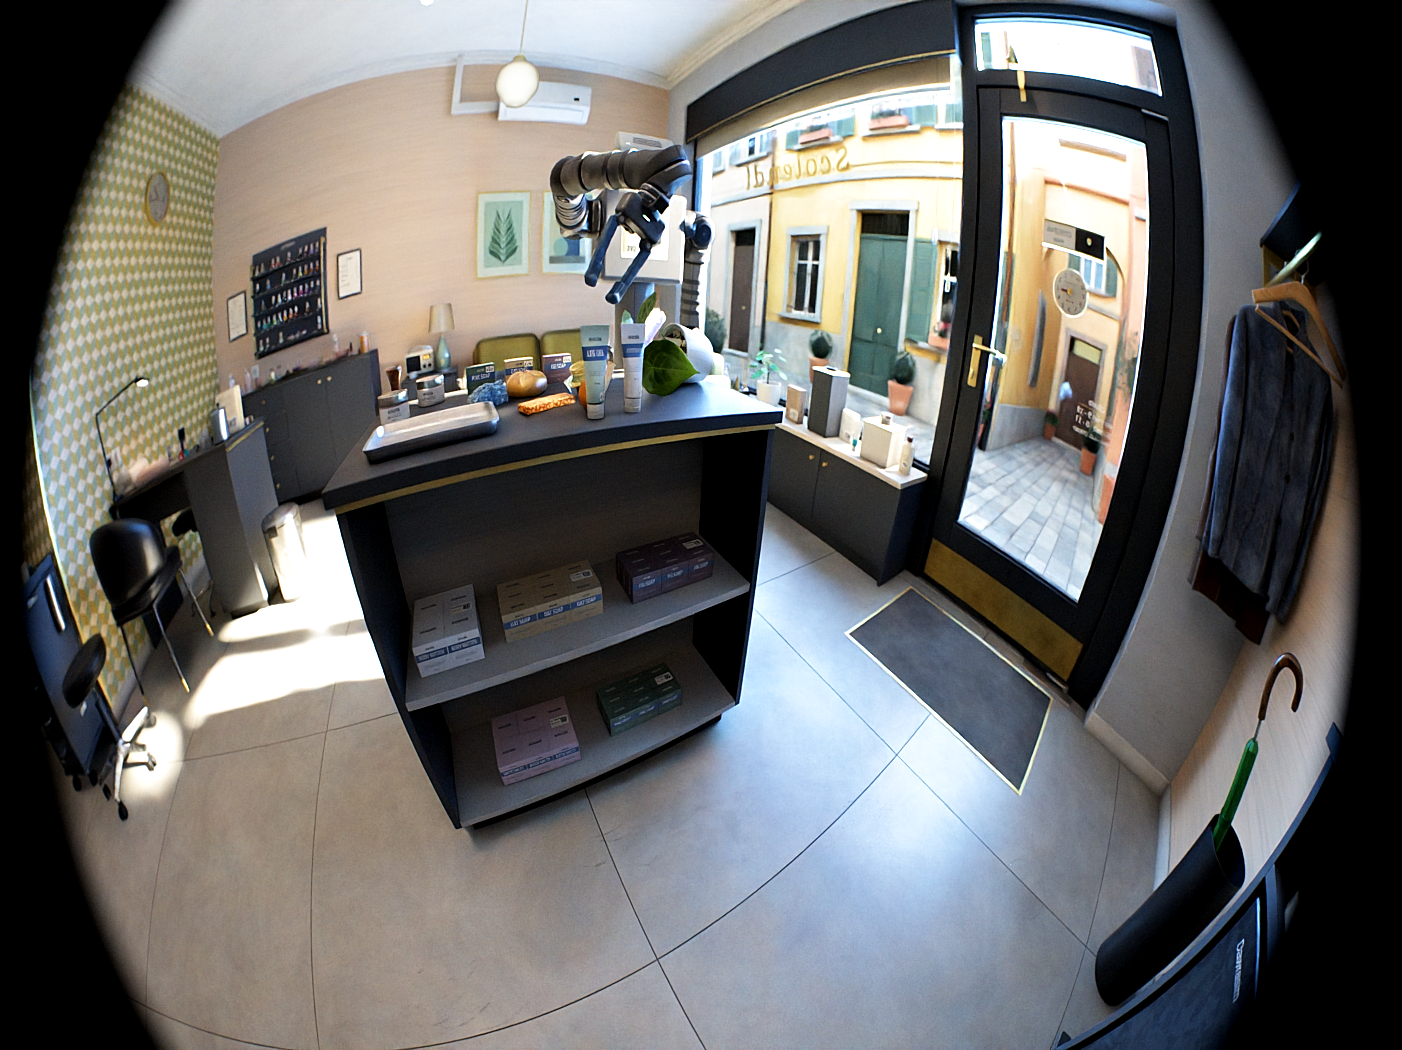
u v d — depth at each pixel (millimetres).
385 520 668
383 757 897
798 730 1181
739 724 1198
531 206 2712
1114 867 534
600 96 2580
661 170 634
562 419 672
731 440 969
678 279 1311
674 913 737
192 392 1103
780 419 838
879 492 1770
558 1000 544
